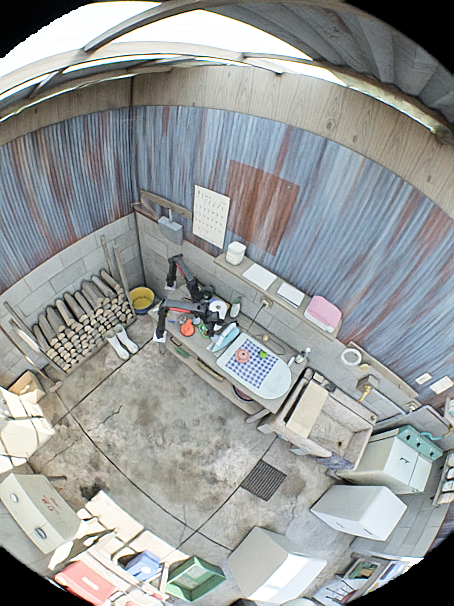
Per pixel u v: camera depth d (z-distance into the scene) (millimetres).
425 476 922
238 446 1920
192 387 2262
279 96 725
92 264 2016
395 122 484
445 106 138
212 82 829
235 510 1474
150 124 1264
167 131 1241
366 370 1306
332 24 83
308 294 1390
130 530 1169
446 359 843
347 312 1245
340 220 964
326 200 957
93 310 1969
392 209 747
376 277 997
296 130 809
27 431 1204
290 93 683
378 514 797
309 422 1462
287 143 877
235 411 2153
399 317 1001
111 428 1836
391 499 864
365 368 1290
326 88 568
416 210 661
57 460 1451
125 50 224
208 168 1273
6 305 1258
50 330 1620
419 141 461
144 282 2934
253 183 1158
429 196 578
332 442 1563
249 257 1537
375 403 1468
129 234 2213
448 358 828
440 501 544
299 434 1399
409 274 841
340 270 1133
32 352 1803
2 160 709
